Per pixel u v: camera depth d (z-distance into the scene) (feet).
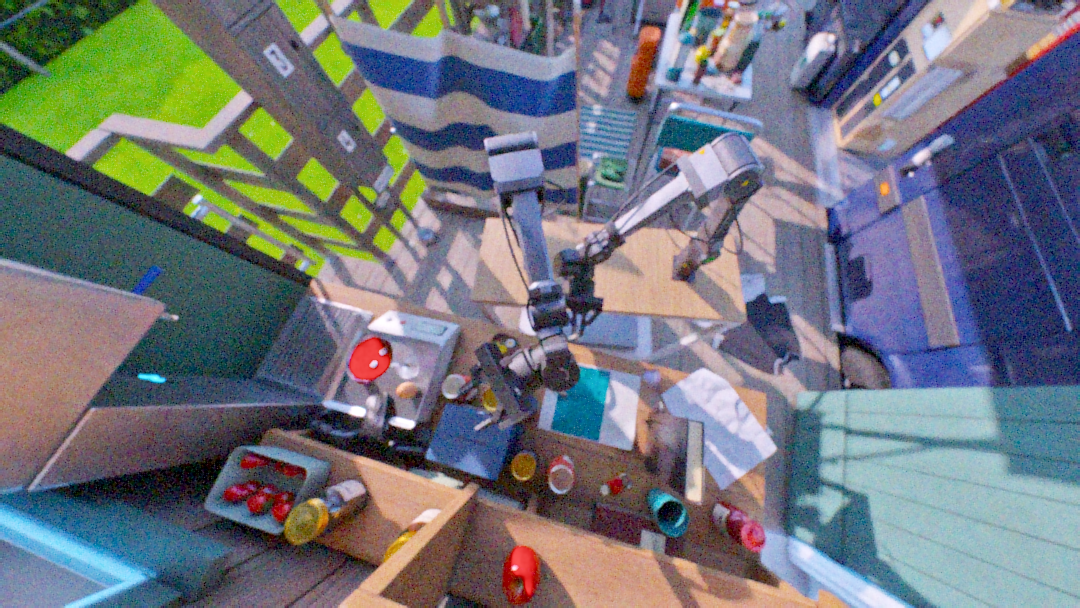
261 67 2.686
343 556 1.526
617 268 2.504
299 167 3.979
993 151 3.790
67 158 1.345
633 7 8.843
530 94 3.512
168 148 3.429
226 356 2.215
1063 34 5.411
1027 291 3.194
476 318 5.633
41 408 0.968
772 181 6.799
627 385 2.264
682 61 4.344
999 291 3.424
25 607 0.883
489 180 5.178
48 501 1.177
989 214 3.687
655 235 2.623
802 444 4.533
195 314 1.968
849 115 7.019
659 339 5.434
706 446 2.098
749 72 4.705
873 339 4.822
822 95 7.427
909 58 5.732
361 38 3.330
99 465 1.133
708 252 1.952
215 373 2.169
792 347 5.312
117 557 1.105
